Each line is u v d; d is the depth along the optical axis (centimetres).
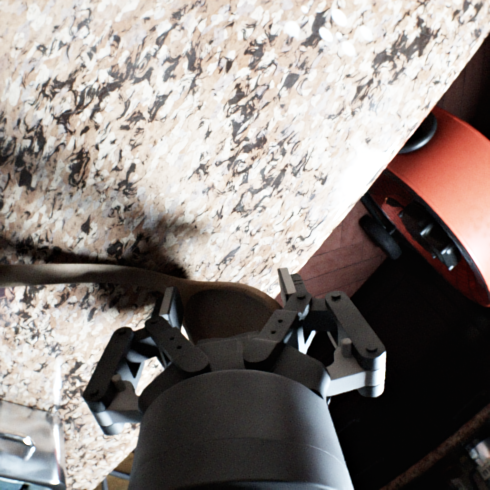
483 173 76.1
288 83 20.6
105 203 21.1
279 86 20.5
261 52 19.1
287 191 24.9
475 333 126.0
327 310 19.3
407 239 136.7
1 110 16.0
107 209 21.3
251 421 9.8
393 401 141.0
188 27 17.1
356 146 24.6
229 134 21.3
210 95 19.6
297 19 18.5
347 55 20.6
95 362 27.9
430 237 99.1
